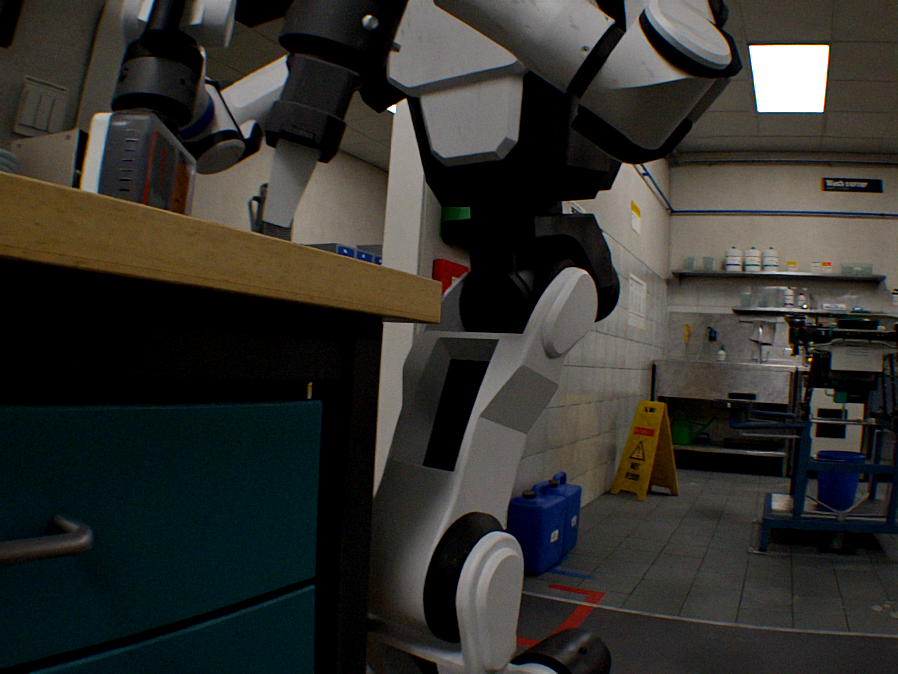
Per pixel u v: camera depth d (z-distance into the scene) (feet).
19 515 0.825
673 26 1.378
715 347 18.454
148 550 1.053
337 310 1.415
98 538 0.958
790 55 11.721
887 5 8.934
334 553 1.591
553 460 10.270
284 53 14.207
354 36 1.451
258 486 1.310
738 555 8.640
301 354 1.457
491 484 2.279
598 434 12.659
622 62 1.438
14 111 2.737
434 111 2.458
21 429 0.837
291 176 1.474
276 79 2.804
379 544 2.131
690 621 6.215
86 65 3.095
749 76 13.205
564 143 2.311
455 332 2.493
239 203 17.830
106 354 1.005
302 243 20.338
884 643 5.010
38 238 0.758
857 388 8.861
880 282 16.093
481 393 2.242
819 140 16.240
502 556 2.052
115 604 0.978
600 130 1.626
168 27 1.771
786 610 6.288
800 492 8.525
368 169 23.261
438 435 2.468
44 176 1.759
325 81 1.452
